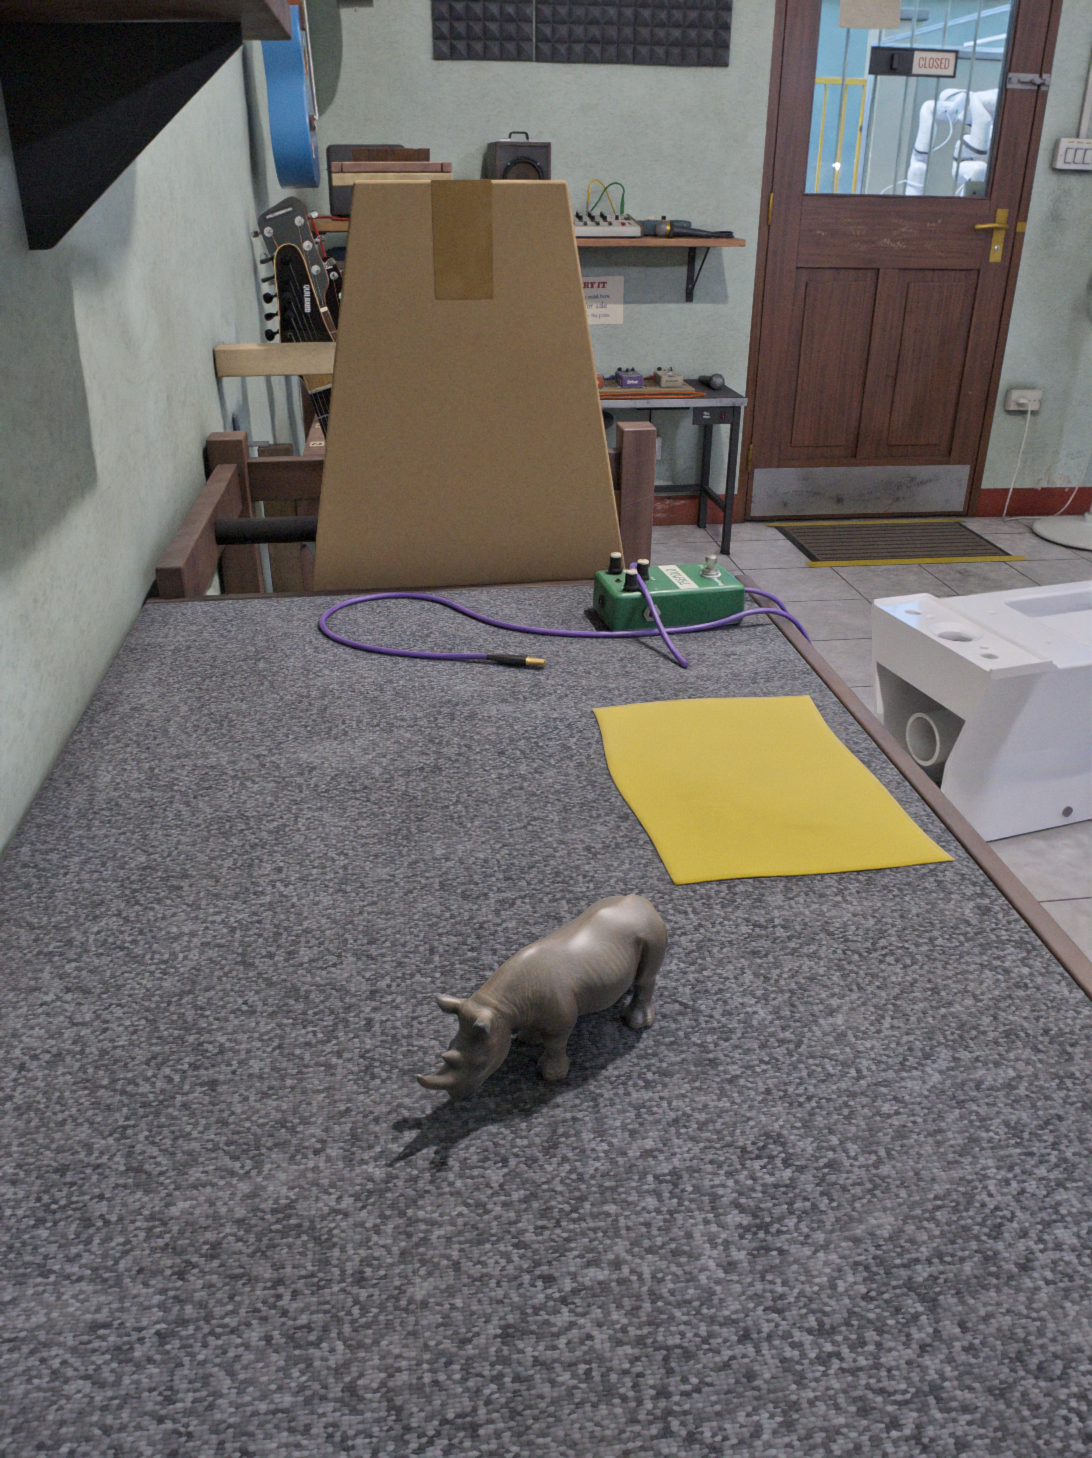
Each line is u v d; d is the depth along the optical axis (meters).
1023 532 3.935
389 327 0.896
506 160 3.173
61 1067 0.457
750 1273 0.373
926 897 0.571
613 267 3.543
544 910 0.560
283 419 2.185
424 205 0.858
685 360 3.709
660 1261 0.377
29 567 0.681
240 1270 0.372
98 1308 0.358
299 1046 0.471
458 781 0.678
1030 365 3.867
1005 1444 0.319
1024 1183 0.406
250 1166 0.413
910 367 3.825
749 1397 0.333
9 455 0.654
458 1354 0.346
